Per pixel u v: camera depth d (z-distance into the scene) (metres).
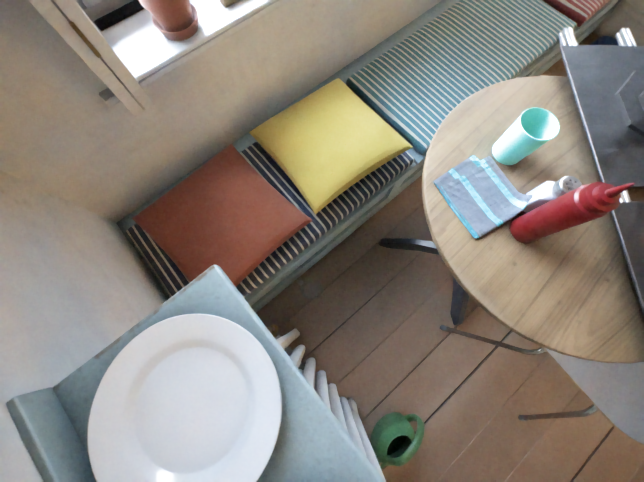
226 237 0.712
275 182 0.863
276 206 0.761
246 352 0.325
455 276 0.552
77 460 0.302
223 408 0.319
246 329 0.356
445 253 0.557
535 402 1.129
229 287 0.371
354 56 1.065
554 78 0.680
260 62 0.798
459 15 1.061
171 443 0.309
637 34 1.550
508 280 0.542
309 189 0.770
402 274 1.277
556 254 0.556
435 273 1.278
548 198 0.520
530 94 0.667
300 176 0.780
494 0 1.082
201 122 0.820
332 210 0.840
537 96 0.665
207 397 0.322
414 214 1.359
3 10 0.417
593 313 0.524
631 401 0.742
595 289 0.537
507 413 1.118
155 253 0.804
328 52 0.953
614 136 0.603
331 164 0.770
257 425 0.306
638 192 0.594
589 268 0.548
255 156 0.889
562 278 0.543
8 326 0.357
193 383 0.326
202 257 0.703
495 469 1.065
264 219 0.742
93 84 0.567
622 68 0.655
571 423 1.108
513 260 0.553
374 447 1.025
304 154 0.785
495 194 0.588
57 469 0.281
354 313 1.240
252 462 0.294
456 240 0.565
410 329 1.210
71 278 0.523
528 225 0.519
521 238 0.550
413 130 0.924
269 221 0.743
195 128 0.822
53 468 0.278
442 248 0.560
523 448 1.085
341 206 0.844
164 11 0.541
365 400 1.132
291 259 0.833
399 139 0.812
